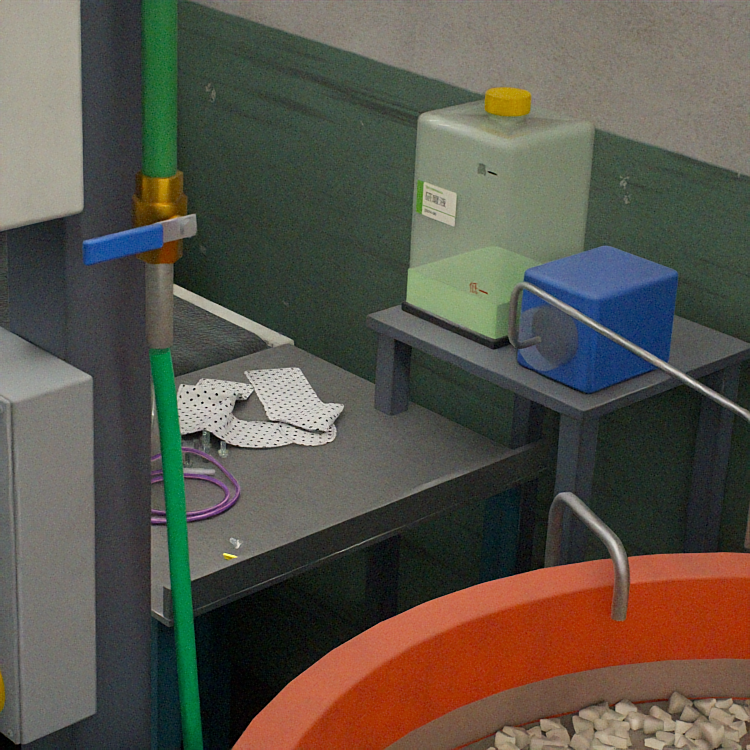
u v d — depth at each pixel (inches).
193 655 61.57
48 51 52.31
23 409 55.29
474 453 87.75
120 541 61.54
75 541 58.26
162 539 79.10
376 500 83.09
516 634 69.14
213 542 79.05
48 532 57.42
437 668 67.13
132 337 59.15
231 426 88.75
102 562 61.30
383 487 84.24
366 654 65.09
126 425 60.14
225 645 110.15
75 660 59.84
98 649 62.41
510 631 68.94
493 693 69.57
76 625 59.40
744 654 72.49
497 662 69.11
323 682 63.41
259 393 92.55
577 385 82.68
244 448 87.19
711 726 69.62
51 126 53.15
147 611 63.37
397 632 66.47
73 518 57.91
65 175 54.00
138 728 64.85
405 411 91.60
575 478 83.02
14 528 56.65
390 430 89.60
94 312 57.82
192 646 61.39
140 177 54.40
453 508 83.01
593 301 80.87
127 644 63.23
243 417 90.20
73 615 59.18
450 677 67.83
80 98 53.55
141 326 59.26
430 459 86.99
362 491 83.81
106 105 55.68
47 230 56.76
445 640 66.94
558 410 82.20
